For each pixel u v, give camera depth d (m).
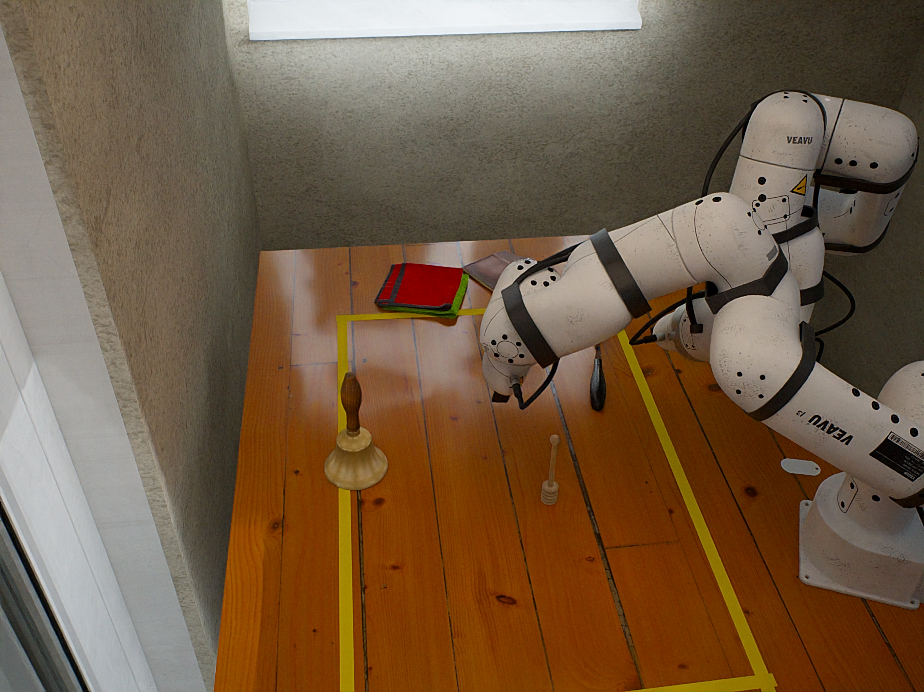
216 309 1.492
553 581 1.019
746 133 0.946
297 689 0.911
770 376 0.784
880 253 2.384
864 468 0.807
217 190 1.591
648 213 2.372
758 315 0.811
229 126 1.807
